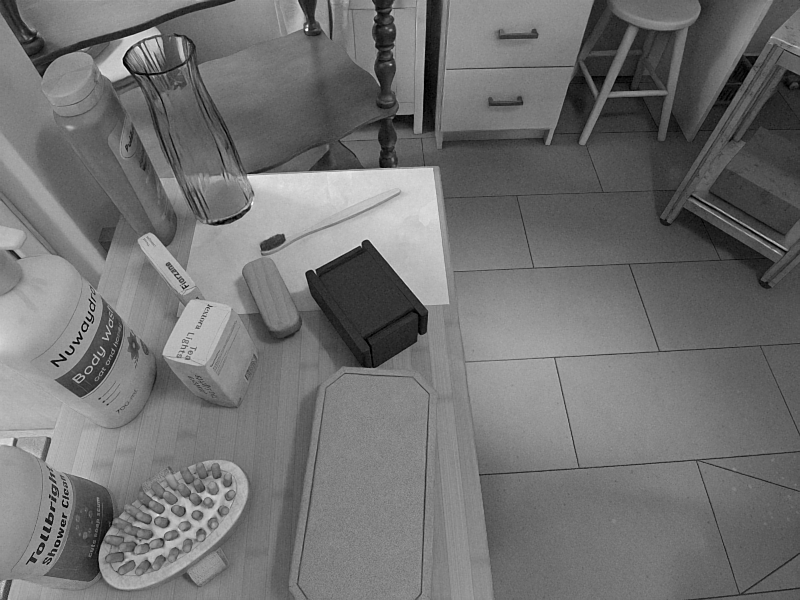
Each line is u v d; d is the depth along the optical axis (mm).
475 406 1331
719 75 1663
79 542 378
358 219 622
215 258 591
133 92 1207
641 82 2064
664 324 1459
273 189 649
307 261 589
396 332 483
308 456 418
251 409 495
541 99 1663
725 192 1495
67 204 568
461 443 477
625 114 1952
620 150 1845
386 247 599
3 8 637
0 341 341
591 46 1805
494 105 1639
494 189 1740
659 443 1276
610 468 1244
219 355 430
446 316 550
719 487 1217
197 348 419
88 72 432
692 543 1151
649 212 1685
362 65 1645
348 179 658
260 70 1249
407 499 398
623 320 1467
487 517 1186
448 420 489
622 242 1618
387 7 974
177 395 502
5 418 1070
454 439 479
